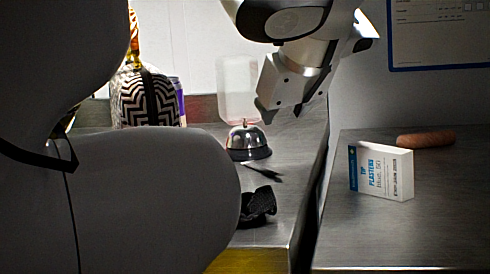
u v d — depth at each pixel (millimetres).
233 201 509
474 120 1470
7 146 418
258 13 764
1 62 405
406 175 1021
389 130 1438
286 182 1067
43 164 437
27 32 398
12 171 425
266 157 1205
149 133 506
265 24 775
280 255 835
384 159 1030
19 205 439
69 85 418
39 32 400
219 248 518
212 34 1519
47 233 451
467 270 802
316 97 991
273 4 758
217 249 517
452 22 1421
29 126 418
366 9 1453
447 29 1426
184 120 1254
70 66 414
